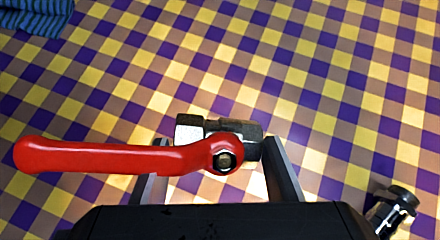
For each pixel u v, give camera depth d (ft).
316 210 0.288
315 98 1.293
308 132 1.229
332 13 1.488
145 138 1.216
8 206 1.106
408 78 1.336
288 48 1.401
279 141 0.475
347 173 1.160
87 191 1.129
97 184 1.140
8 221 1.084
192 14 1.482
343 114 1.263
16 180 1.145
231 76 1.337
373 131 1.232
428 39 1.425
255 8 1.500
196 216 0.284
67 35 1.427
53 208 1.103
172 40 1.417
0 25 1.421
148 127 1.236
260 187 1.137
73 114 1.259
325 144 1.208
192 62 1.367
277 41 1.417
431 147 1.205
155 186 0.393
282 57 1.380
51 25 1.432
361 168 1.169
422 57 1.382
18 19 1.391
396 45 1.410
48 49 1.393
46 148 0.369
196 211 0.290
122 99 1.288
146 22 1.461
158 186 0.413
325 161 1.179
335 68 1.356
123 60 1.370
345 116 1.259
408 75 1.343
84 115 1.257
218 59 1.374
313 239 0.260
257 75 1.340
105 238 0.265
